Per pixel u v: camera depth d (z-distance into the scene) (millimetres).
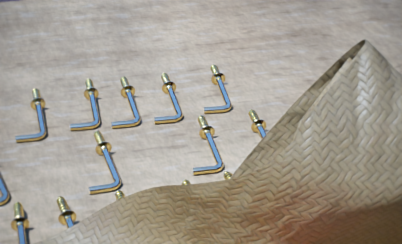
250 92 537
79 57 574
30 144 480
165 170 461
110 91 534
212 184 338
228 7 649
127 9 643
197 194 347
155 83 544
